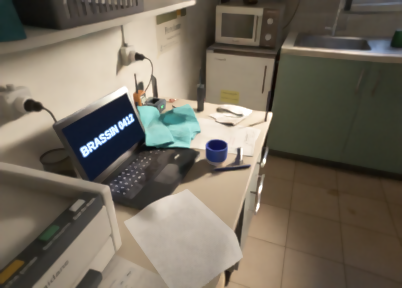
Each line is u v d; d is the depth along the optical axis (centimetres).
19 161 85.2
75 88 100.3
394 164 198.9
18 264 44.2
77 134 81.9
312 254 155.1
